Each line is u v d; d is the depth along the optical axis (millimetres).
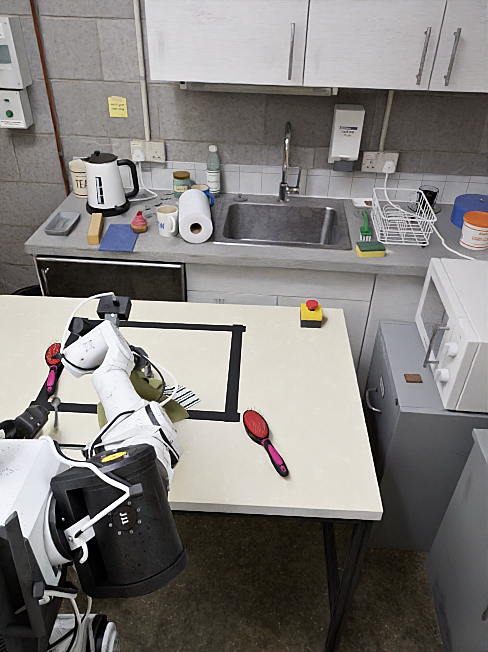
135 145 2252
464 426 1550
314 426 1379
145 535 578
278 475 1248
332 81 1803
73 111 2228
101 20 2019
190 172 2333
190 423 1378
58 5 2002
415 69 1762
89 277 1995
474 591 1405
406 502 1778
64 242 1949
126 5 1983
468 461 1497
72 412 1402
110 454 641
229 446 1318
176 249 1923
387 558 1913
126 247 1925
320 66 1779
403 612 1760
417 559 1913
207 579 1836
